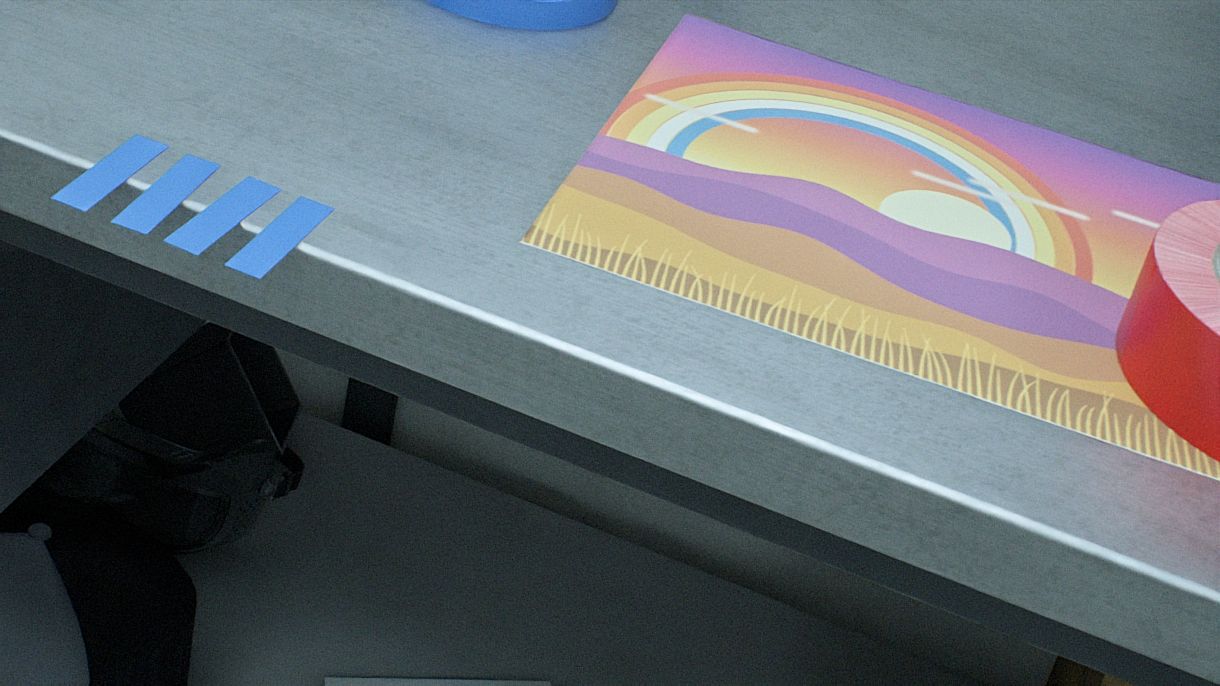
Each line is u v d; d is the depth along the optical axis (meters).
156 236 0.672
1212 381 0.650
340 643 1.383
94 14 0.751
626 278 0.677
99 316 0.959
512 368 0.648
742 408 0.629
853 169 0.769
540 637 1.427
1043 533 0.610
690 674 1.427
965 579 0.627
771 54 0.835
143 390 1.431
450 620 1.423
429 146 0.721
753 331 0.666
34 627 1.168
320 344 0.719
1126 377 0.686
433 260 0.662
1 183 0.683
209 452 1.443
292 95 0.731
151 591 1.218
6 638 1.162
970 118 0.824
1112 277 0.741
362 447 1.558
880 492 0.623
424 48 0.780
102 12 0.753
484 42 0.794
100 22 0.747
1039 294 0.721
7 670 1.159
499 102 0.757
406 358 0.660
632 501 1.625
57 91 0.701
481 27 0.804
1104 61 0.896
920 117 0.816
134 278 0.733
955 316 0.698
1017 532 0.613
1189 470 0.650
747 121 0.784
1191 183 0.816
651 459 0.646
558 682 1.394
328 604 1.412
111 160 0.672
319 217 0.669
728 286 0.684
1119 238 0.766
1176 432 0.665
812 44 0.851
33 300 0.891
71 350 0.944
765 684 1.433
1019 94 0.852
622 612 1.465
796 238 0.719
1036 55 0.887
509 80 0.773
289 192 0.678
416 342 0.656
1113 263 0.750
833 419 0.634
